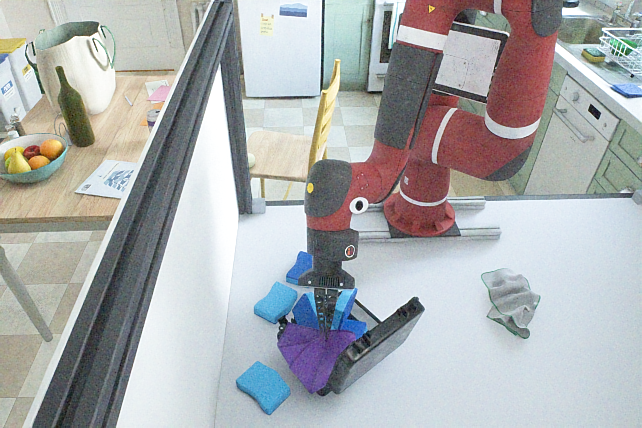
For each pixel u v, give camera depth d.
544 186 2.362
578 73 1.997
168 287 0.620
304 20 3.338
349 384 0.886
